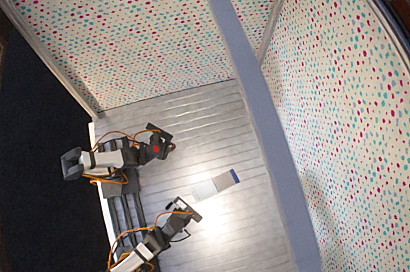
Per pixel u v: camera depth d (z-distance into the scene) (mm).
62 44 898
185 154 1432
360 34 594
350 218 863
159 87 1436
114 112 1496
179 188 1396
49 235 1997
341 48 702
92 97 1331
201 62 1309
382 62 546
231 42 402
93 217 2052
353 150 781
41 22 752
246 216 1346
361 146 732
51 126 2262
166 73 1324
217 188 1361
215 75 1467
